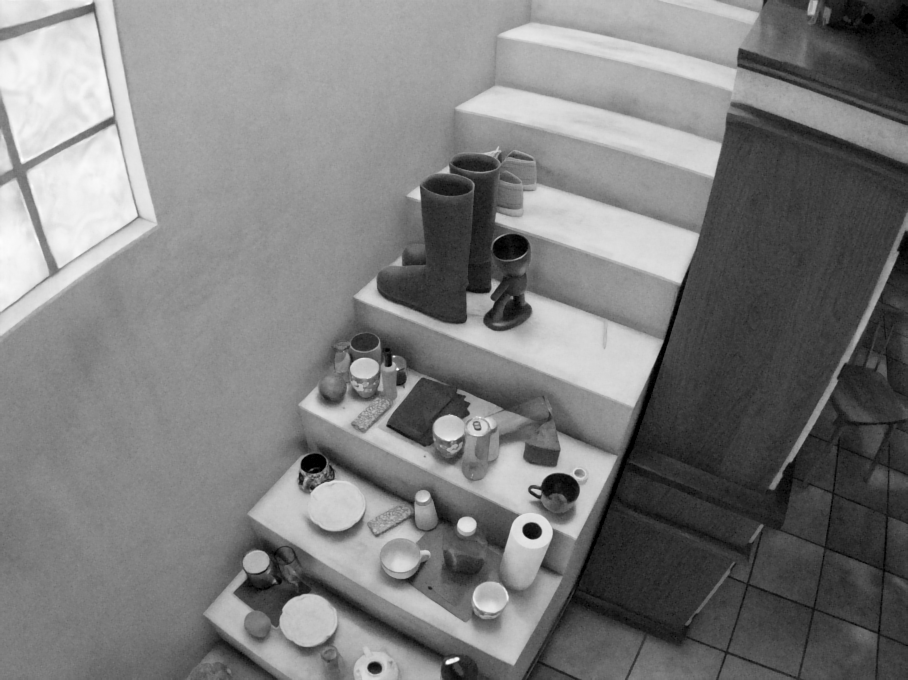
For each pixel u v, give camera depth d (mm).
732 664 1962
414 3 1367
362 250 1592
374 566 1414
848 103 882
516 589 1362
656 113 1687
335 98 1268
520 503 1350
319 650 1408
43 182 794
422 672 1375
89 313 906
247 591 1517
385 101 1433
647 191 1582
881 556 2248
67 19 714
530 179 1672
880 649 1924
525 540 1234
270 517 1506
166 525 1245
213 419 1290
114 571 1123
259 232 1222
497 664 1278
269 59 1053
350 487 1534
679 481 1570
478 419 1332
